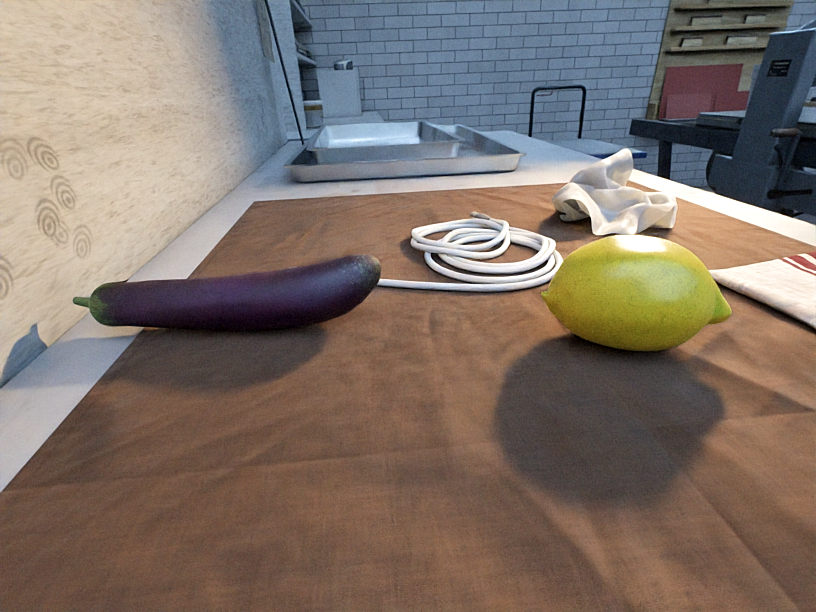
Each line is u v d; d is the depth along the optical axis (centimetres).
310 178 79.4
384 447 21.2
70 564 16.5
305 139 240.4
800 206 206.1
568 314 26.4
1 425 23.9
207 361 28.5
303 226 55.1
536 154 99.5
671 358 26.9
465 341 29.5
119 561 16.6
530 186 70.2
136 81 47.2
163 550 16.9
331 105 318.3
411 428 22.3
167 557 16.6
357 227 53.8
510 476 19.4
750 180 221.9
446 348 28.8
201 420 23.5
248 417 23.5
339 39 347.3
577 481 19.0
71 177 35.5
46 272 32.0
